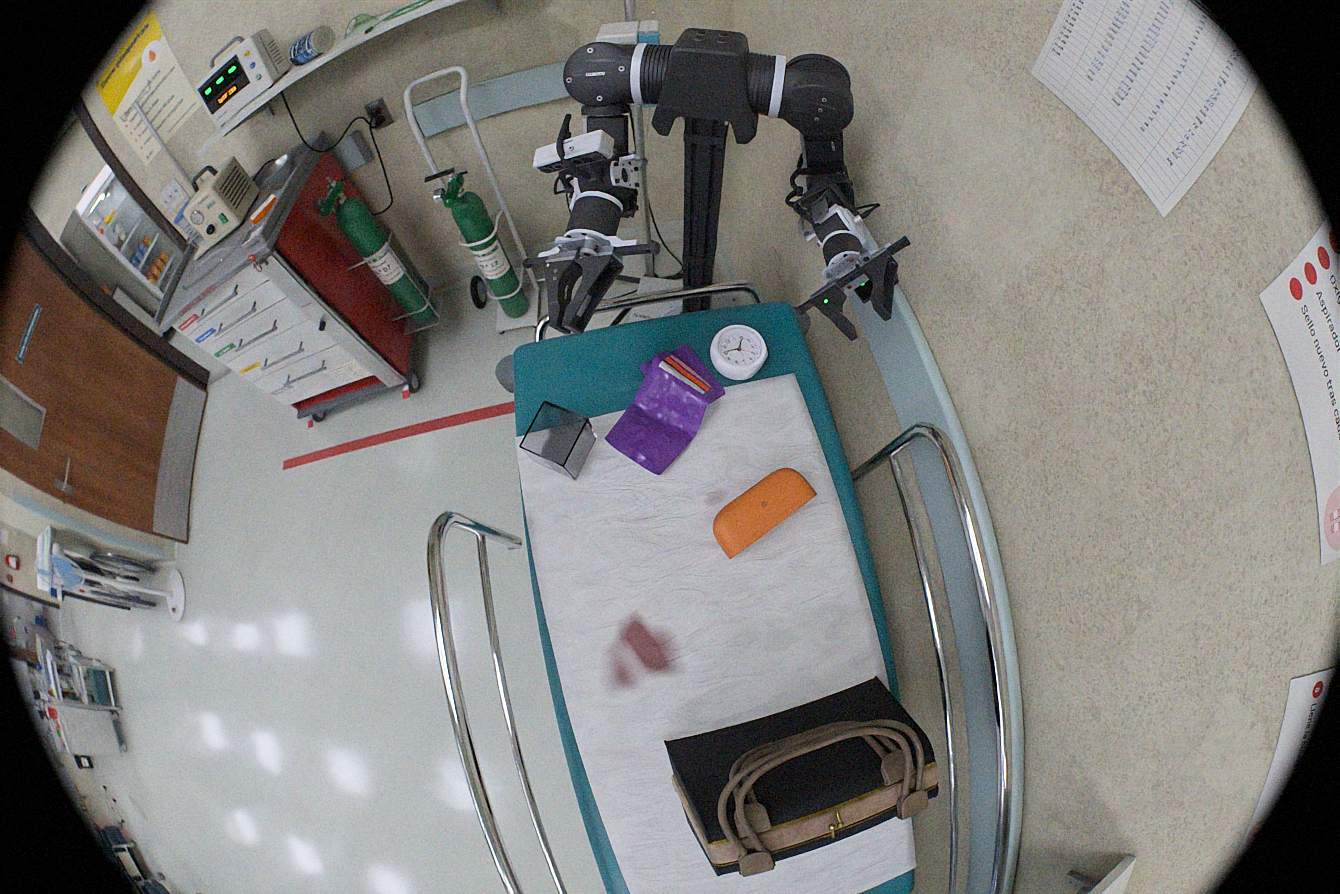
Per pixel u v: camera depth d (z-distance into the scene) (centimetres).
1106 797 21.1
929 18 29.8
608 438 66.4
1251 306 8.6
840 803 32.8
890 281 44.9
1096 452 31.4
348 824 101.6
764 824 31.8
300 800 101.6
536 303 168.8
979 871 38.8
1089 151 20.6
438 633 40.8
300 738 113.0
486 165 107.3
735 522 59.5
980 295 45.6
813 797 33.7
